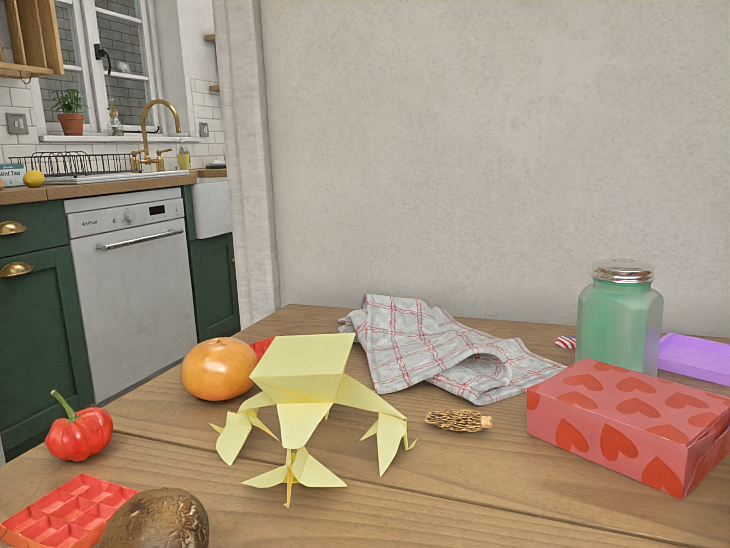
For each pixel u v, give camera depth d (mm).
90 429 391
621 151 613
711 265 606
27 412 1746
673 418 355
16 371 1704
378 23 678
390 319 608
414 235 722
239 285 822
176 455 402
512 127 649
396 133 701
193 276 2472
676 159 595
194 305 2507
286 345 404
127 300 2115
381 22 677
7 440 1678
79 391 1918
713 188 589
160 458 398
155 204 2226
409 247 728
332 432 427
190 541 266
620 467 359
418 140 692
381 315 606
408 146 699
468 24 641
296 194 772
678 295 624
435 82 669
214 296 2638
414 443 393
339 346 393
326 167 746
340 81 712
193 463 391
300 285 802
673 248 616
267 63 744
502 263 689
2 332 1656
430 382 503
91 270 1949
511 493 345
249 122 749
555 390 401
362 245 752
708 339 595
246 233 793
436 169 692
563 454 386
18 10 2170
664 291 629
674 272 621
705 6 557
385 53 683
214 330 2636
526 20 618
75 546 301
